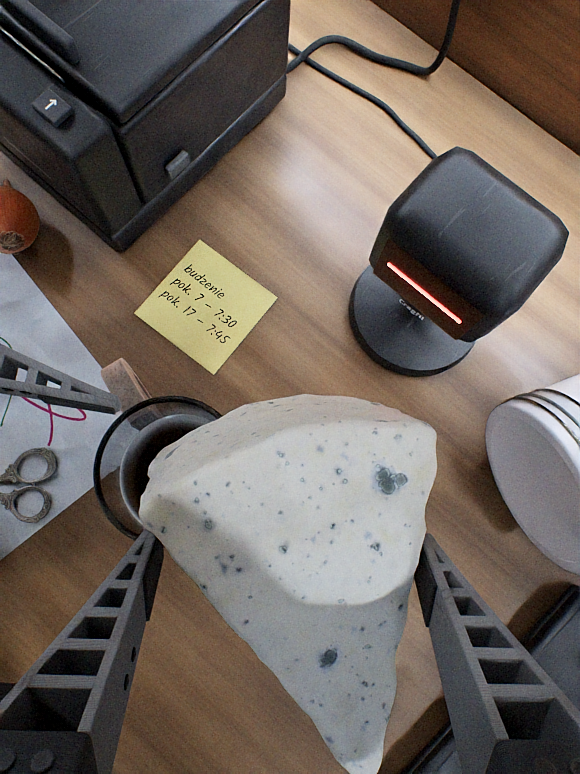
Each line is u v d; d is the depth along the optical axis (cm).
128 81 32.2
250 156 45.8
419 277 30.1
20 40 33.4
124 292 42.9
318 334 42.8
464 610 15.8
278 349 42.4
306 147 46.2
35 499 39.4
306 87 47.4
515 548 39.9
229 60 36.8
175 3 33.5
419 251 28.6
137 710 36.8
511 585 39.4
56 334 42.0
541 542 36.3
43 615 37.8
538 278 28.3
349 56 48.2
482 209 28.3
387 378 42.3
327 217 44.9
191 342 42.2
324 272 43.9
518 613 39.0
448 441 41.4
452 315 30.7
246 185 45.3
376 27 49.0
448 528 40.1
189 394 41.4
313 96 47.3
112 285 43.0
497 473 38.9
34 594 38.1
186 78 34.6
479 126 47.2
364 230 44.8
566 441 30.2
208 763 36.3
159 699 37.0
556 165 46.7
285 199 45.1
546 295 44.2
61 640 13.5
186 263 43.5
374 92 47.6
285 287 43.5
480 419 41.8
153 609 38.2
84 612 14.4
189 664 37.5
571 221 45.6
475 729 12.8
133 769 36.1
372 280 42.1
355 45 47.6
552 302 44.1
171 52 32.7
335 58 48.1
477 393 42.3
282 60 42.1
